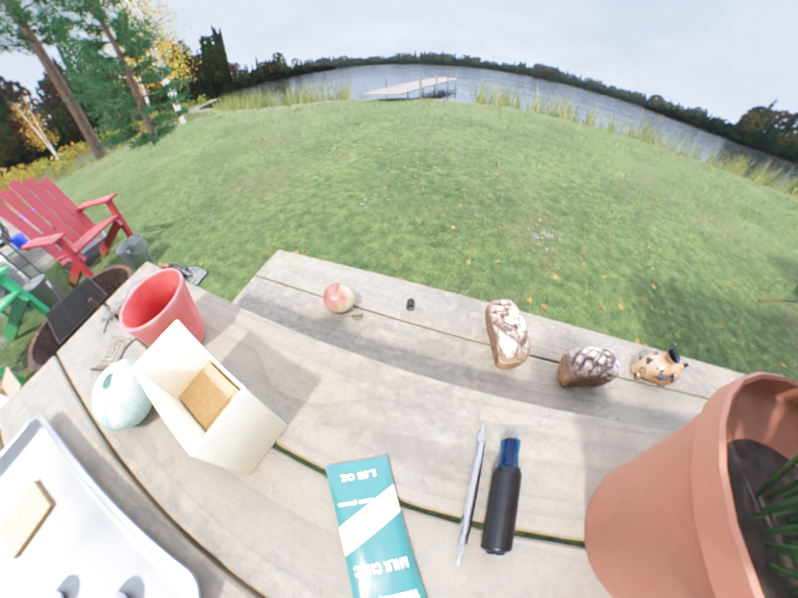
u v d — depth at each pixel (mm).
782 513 64
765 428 94
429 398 284
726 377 501
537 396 570
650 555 87
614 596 117
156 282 300
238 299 807
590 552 146
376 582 150
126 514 154
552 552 158
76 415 232
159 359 221
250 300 803
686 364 466
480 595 142
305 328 730
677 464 100
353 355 323
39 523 135
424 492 215
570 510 182
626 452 209
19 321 1069
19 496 149
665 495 96
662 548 82
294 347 331
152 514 173
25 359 1035
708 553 56
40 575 109
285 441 249
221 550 163
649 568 85
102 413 195
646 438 214
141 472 201
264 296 813
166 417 166
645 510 106
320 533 186
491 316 628
